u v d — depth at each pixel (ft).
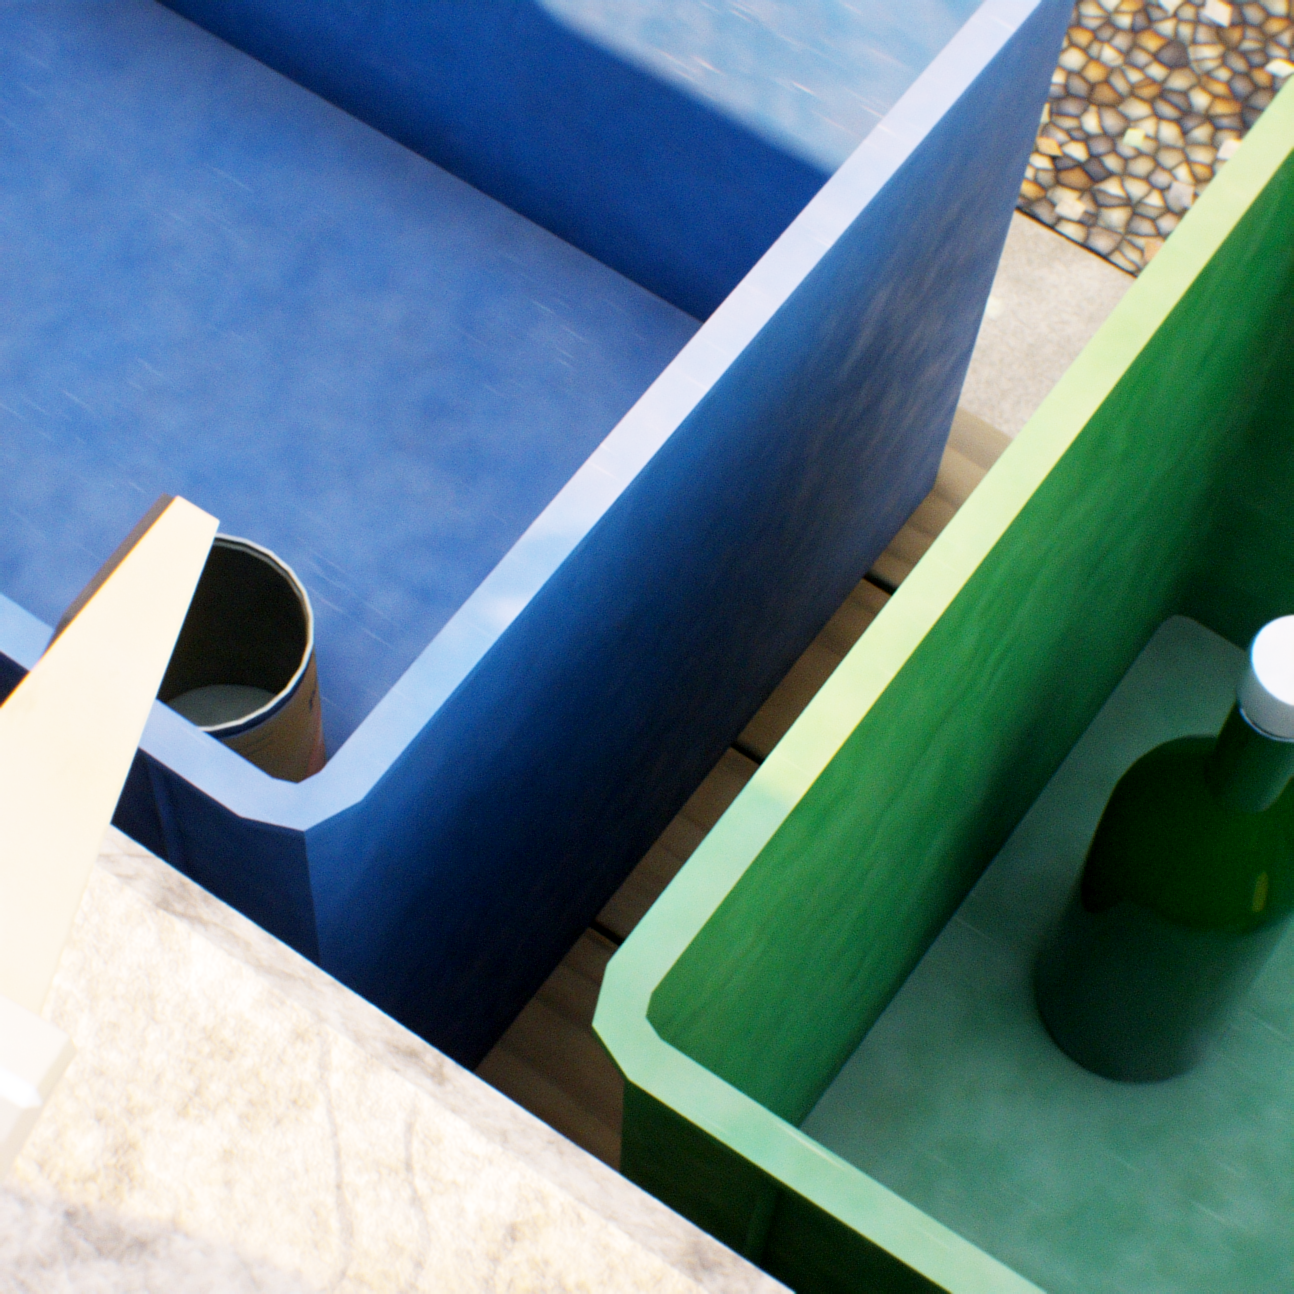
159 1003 1.895
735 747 3.598
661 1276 1.826
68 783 1.101
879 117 3.317
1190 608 3.659
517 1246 1.830
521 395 3.785
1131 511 2.969
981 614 2.554
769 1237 2.383
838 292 2.788
